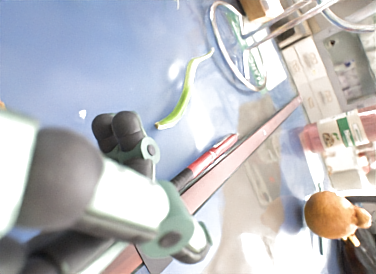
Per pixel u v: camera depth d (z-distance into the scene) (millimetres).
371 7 1248
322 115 1566
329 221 266
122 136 79
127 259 107
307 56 1512
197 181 163
